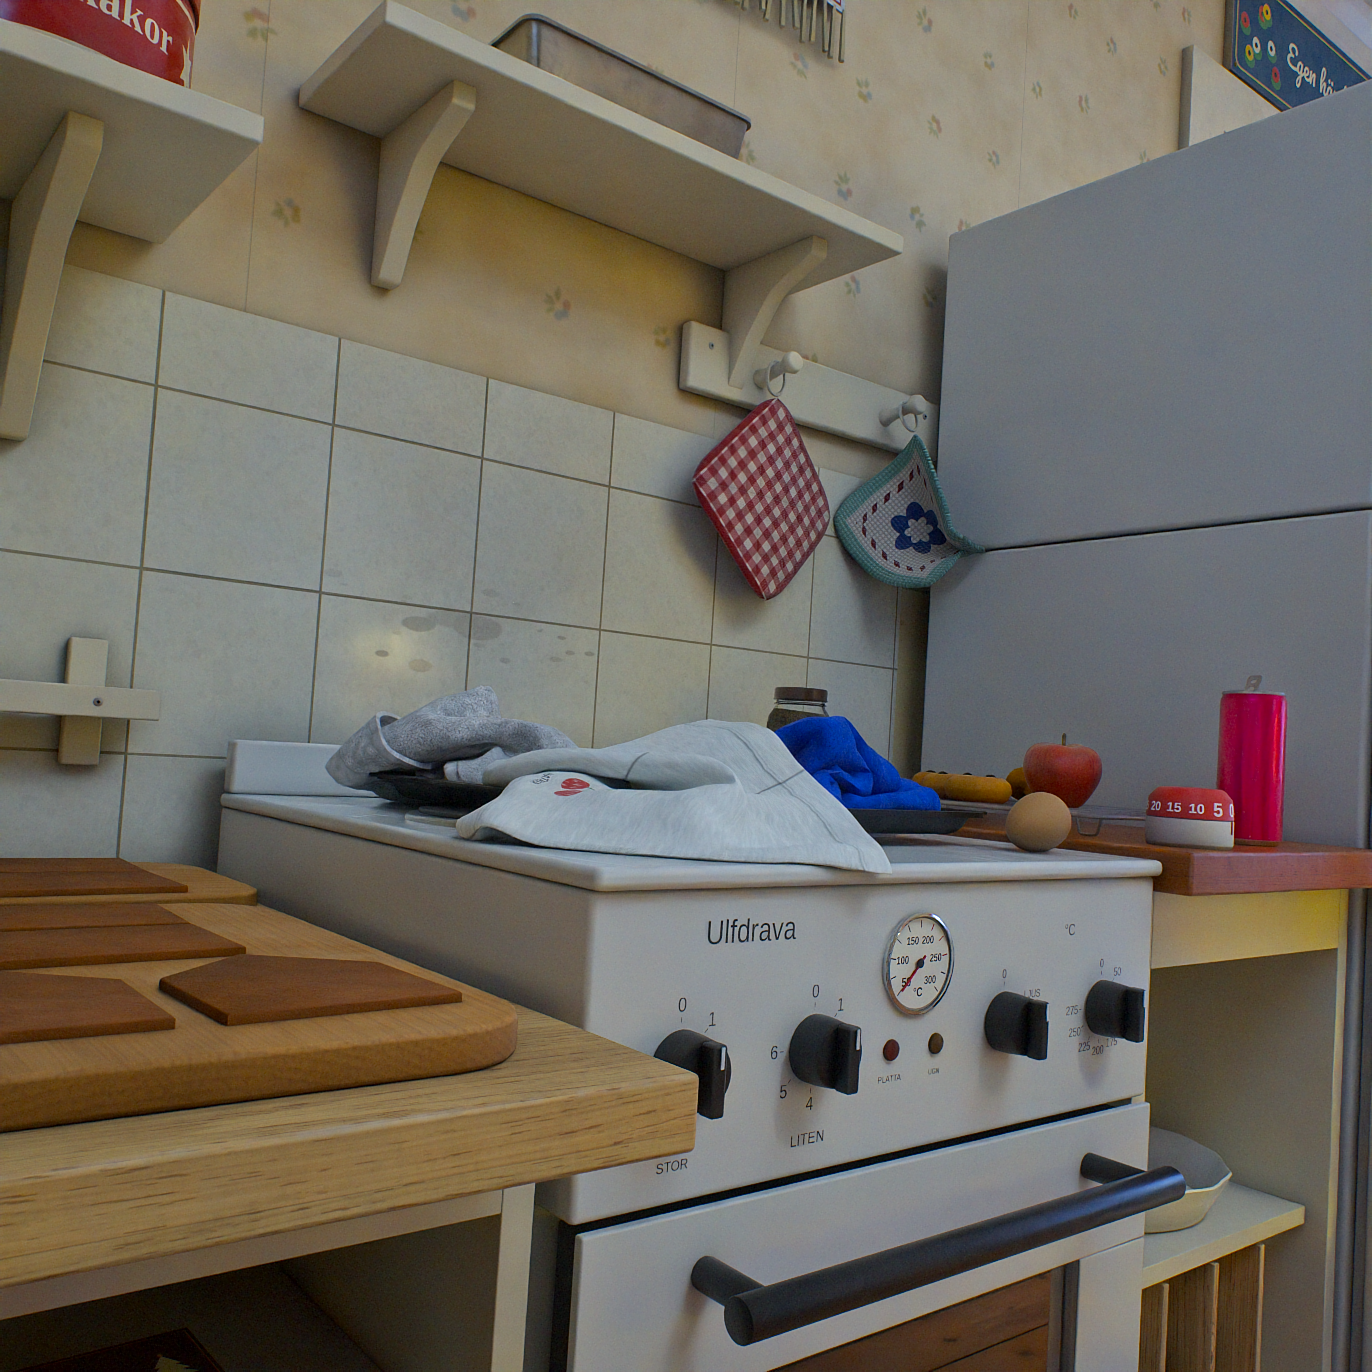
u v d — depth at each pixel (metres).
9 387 0.910
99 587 0.984
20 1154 0.359
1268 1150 1.153
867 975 0.709
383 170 1.128
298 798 1.002
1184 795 0.941
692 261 1.373
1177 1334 1.042
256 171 1.069
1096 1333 0.845
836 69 1.513
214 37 1.046
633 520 1.313
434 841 0.717
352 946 0.638
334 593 1.106
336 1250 0.712
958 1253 0.659
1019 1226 0.696
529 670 1.233
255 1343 0.674
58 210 0.843
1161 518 1.317
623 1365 0.595
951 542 1.485
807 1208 0.672
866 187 1.548
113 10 0.790
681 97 1.183
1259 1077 1.164
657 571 1.334
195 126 0.805
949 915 0.755
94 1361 0.607
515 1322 0.580
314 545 1.094
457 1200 0.561
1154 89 1.962
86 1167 0.355
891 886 0.723
